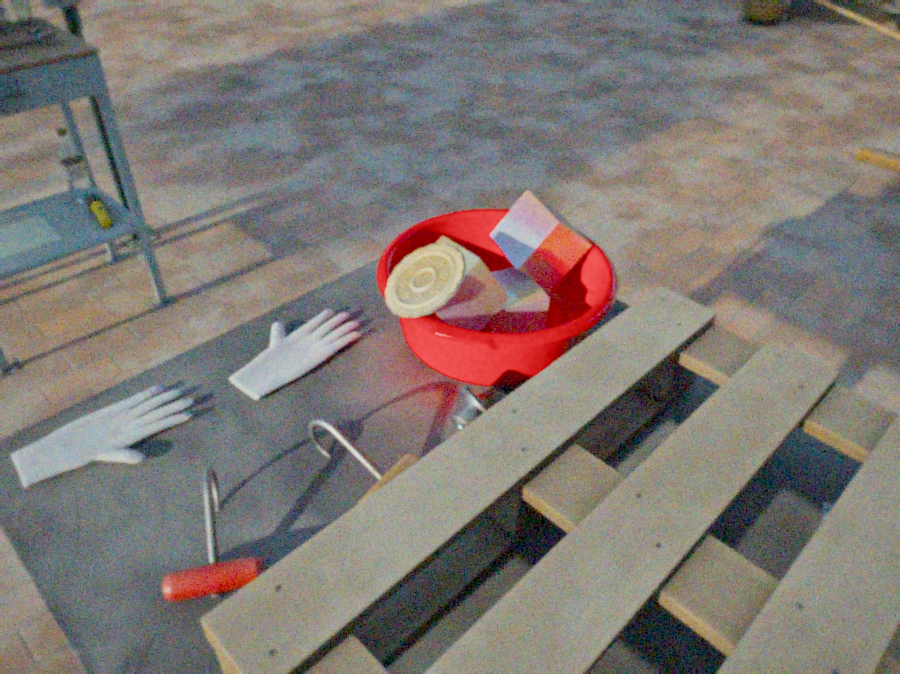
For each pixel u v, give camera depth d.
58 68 2.039
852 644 0.645
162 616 0.803
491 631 0.647
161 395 1.064
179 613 0.806
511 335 0.999
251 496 0.939
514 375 1.080
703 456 0.821
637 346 0.978
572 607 0.668
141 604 0.814
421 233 1.243
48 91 2.048
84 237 2.396
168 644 0.777
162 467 0.974
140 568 0.850
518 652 0.632
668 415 1.077
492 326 1.118
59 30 2.219
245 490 0.946
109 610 0.807
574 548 0.719
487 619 0.656
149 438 1.016
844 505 0.770
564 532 0.905
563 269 1.195
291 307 1.272
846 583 0.694
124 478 0.957
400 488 0.774
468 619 0.809
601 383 0.917
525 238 1.152
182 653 0.770
